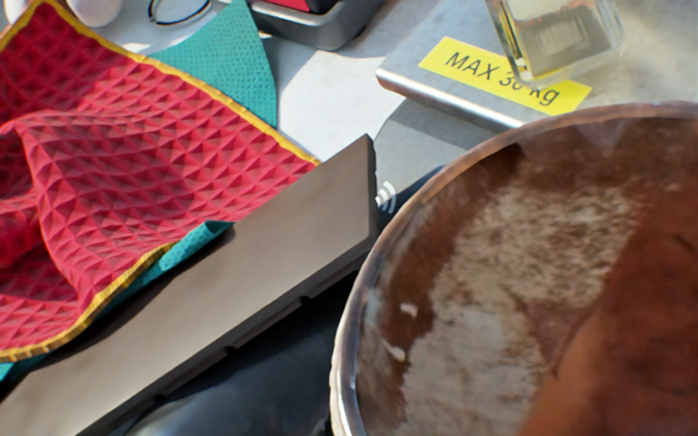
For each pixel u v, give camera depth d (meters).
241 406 0.492
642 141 0.310
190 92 0.654
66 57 0.683
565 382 0.332
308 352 0.500
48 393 0.548
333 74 0.640
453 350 0.318
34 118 0.618
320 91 0.636
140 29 0.701
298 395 0.495
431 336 0.314
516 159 0.315
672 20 0.526
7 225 0.603
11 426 0.548
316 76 0.642
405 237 0.310
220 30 0.663
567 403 0.332
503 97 0.529
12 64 0.674
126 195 0.604
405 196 0.544
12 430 0.544
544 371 0.330
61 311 0.591
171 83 0.662
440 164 0.542
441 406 0.312
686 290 0.325
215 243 0.553
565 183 0.318
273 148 0.618
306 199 0.531
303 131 0.625
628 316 0.330
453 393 0.316
